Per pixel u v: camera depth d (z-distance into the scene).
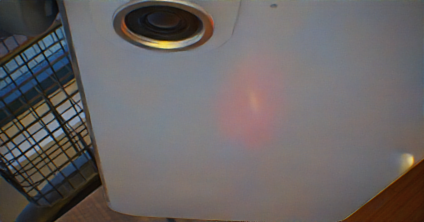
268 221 0.171
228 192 0.145
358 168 0.125
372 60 0.082
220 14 0.071
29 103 0.661
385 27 0.074
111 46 0.081
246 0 0.070
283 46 0.079
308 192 0.143
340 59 0.082
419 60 0.082
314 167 0.125
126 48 0.079
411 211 1.538
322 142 0.112
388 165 0.123
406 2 0.069
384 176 0.130
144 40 0.076
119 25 0.073
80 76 0.089
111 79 0.090
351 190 0.140
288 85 0.090
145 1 0.068
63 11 0.073
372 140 0.110
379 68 0.084
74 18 0.074
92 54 0.083
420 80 0.087
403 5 0.070
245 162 0.124
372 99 0.094
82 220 0.604
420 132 0.106
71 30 0.077
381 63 0.083
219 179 0.135
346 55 0.081
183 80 0.090
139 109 0.100
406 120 0.101
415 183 1.588
